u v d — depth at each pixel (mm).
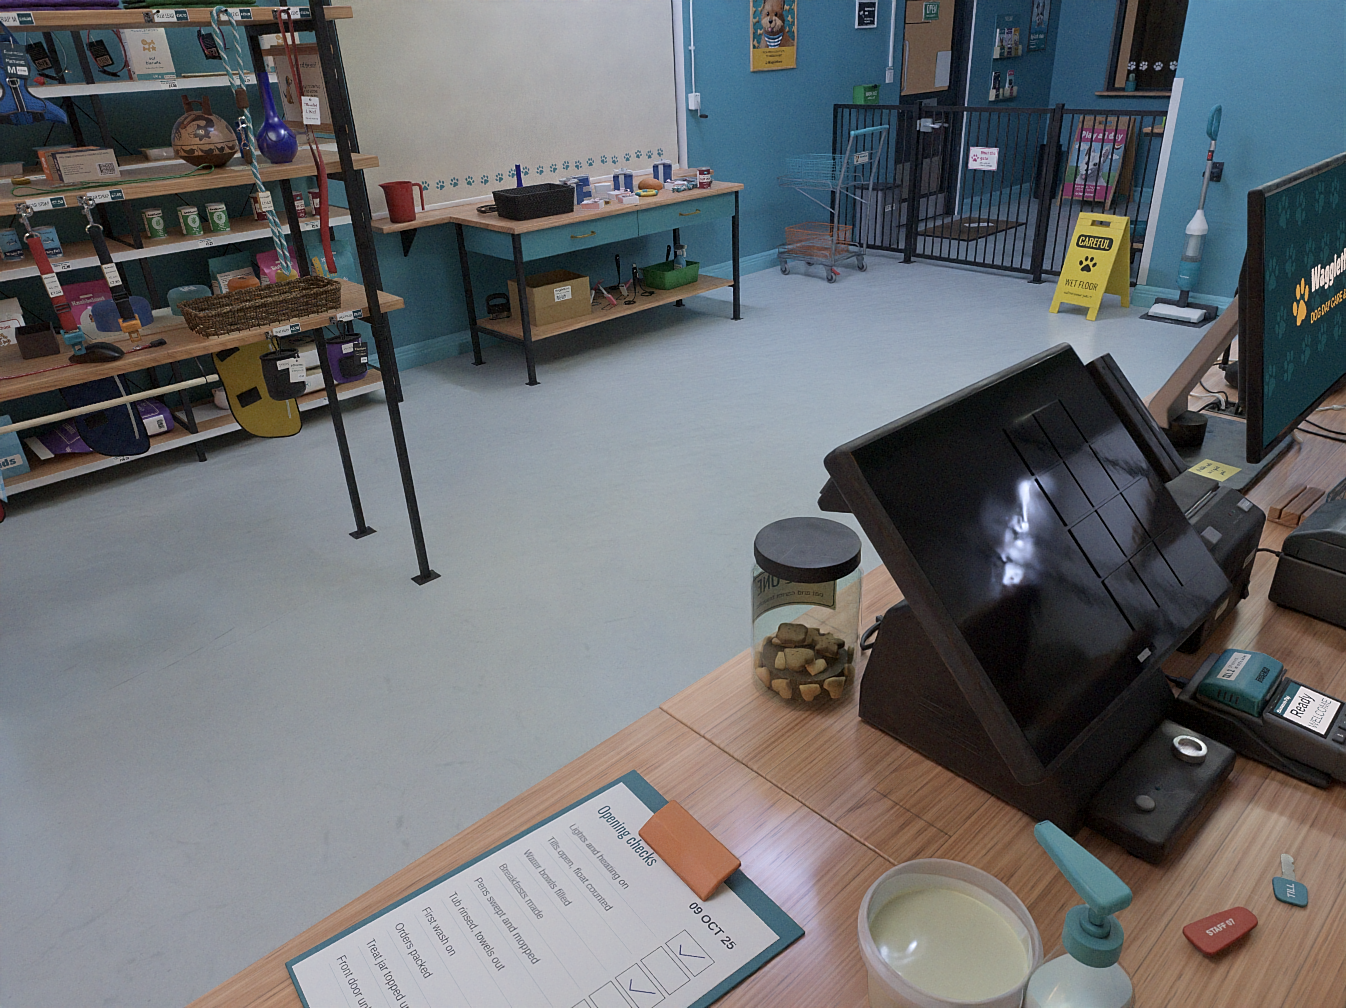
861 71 6814
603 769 866
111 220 3876
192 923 1859
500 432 4130
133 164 3484
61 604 2978
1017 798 786
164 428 3897
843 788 832
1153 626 785
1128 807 757
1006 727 667
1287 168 4721
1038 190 8770
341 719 2406
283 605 2915
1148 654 767
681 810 789
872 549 3069
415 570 3074
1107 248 5174
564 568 3044
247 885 1939
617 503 3452
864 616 1072
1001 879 736
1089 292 5251
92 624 2864
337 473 3806
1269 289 1075
